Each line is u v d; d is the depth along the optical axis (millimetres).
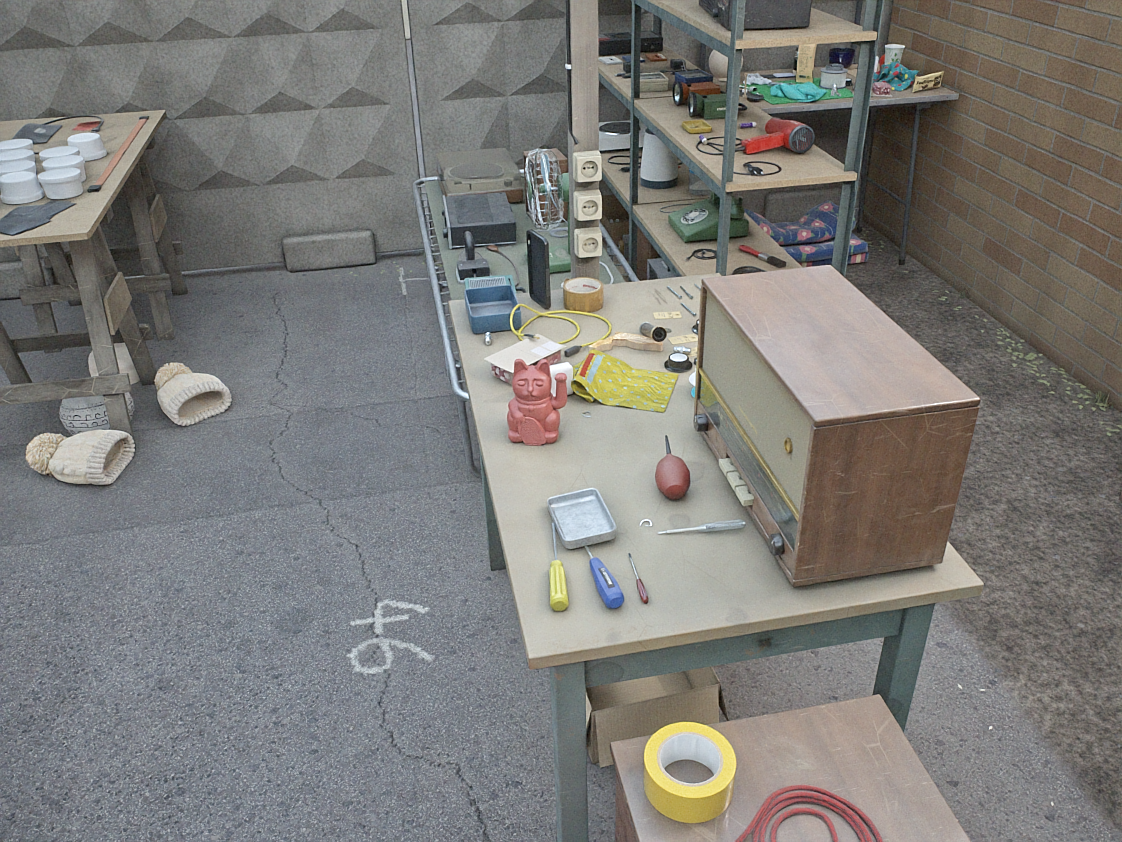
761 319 1446
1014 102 3492
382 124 4085
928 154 4084
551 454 1667
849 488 1271
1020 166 3503
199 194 4096
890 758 1280
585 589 1370
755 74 3994
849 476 1260
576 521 1495
